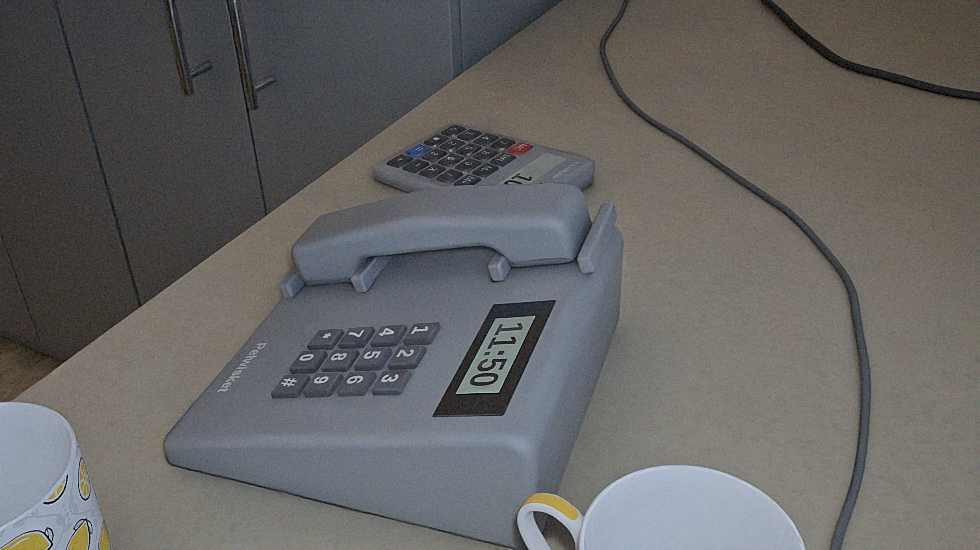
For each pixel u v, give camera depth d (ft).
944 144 2.567
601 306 1.704
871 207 2.310
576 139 2.643
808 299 2.011
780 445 1.664
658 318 1.970
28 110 4.379
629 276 2.096
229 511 1.571
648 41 3.227
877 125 2.669
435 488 1.458
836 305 1.991
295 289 1.936
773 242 2.193
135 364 1.888
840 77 2.945
